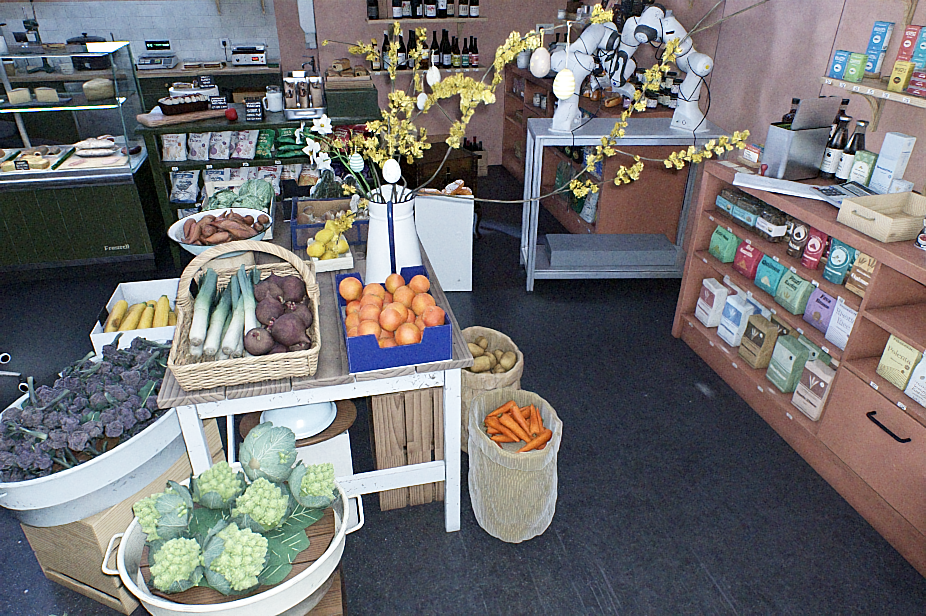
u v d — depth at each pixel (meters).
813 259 2.404
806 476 2.445
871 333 2.205
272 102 3.953
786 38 3.124
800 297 2.484
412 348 1.768
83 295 3.737
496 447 1.959
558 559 2.106
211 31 5.864
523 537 2.119
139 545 1.558
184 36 5.833
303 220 2.605
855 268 2.230
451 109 5.736
